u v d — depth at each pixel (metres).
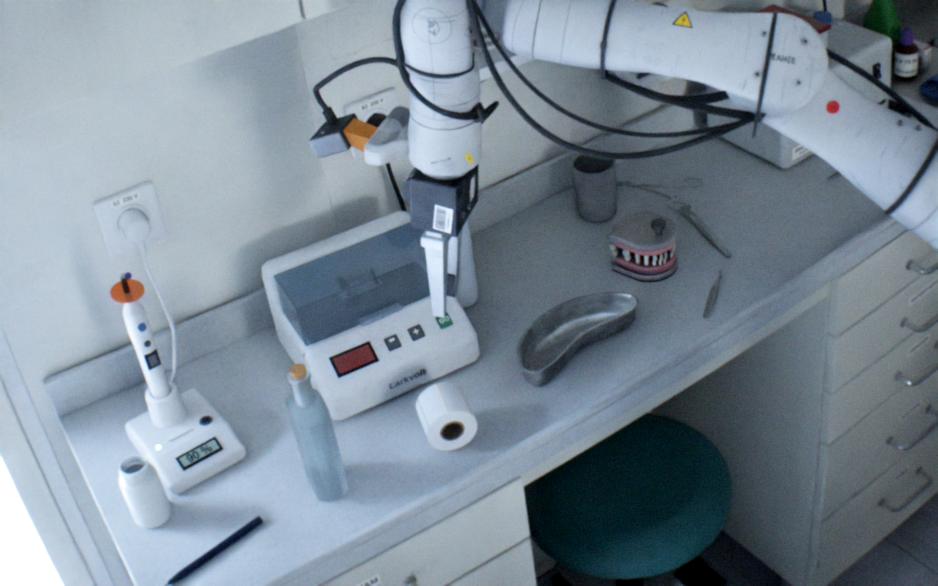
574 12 1.010
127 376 1.451
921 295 1.684
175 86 1.409
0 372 1.366
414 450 1.293
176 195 1.448
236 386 1.441
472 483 1.231
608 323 1.424
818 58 0.960
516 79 1.707
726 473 1.653
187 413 1.347
